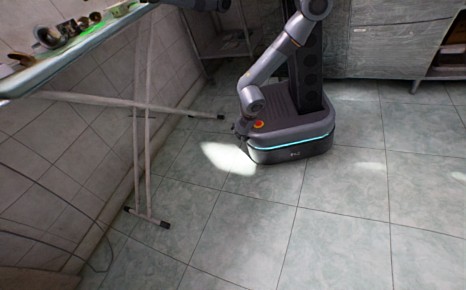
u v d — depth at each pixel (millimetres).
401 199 842
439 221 748
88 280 945
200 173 1238
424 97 1178
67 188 922
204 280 837
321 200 948
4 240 739
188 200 1133
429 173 878
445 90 1171
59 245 903
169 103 1532
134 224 1108
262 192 1057
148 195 1055
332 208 908
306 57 795
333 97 1382
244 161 1217
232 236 943
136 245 1019
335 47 1153
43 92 558
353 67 1200
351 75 1243
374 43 1050
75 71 903
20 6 713
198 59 1649
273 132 966
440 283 639
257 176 1128
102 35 619
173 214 1096
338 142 1135
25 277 764
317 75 854
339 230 837
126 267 949
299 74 850
